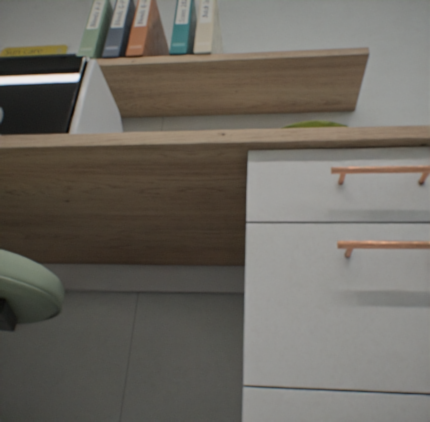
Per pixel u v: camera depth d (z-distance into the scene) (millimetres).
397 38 1715
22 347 1276
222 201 964
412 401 570
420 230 682
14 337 1293
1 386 1229
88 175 900
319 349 613
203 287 1273
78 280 1325
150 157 832
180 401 1160
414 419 560
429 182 721
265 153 784
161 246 1199
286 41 1772
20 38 1959
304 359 609
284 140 768
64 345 1266
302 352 613
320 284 658
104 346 1252
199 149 801
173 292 1290
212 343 1224
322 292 651
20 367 1249
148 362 1218
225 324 1246
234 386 1164
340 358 604
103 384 1202
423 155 747
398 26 1746
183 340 1237
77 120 1074
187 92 1523
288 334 627
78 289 1314
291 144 774
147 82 1491
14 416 1186
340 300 643
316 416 573
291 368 605
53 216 1074
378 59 1672
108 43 1468
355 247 637
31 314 860
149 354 1228
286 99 1526
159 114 1632
